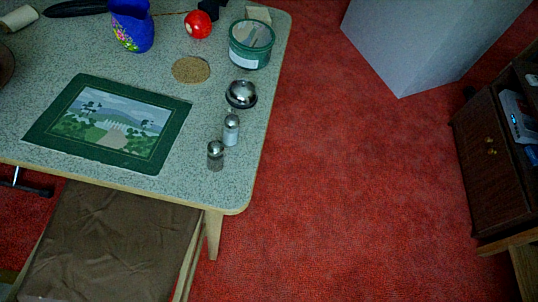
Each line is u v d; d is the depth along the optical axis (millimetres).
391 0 1851
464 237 1549
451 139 1917
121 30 722
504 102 1559
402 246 1456
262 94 808
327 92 1929
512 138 1457
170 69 793
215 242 1016
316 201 1496
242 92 739
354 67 2117
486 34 1822
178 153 665
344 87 1985
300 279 1283
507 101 1542
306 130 1727
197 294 1178
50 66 724
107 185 610
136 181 613
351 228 1455
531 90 1407
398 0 1807
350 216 1488
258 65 839
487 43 1942
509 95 1554
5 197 1232
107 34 816
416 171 1722
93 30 814
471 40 1794
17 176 1238
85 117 664
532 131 1430
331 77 2014
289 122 1735
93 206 825
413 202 1604
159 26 873
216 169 645
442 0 1575
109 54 780
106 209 827
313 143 1687
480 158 1597
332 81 1994
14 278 1090
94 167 612
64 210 805
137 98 717
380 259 1399
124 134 660
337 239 1411
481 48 1964
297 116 1771
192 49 848
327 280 1302
